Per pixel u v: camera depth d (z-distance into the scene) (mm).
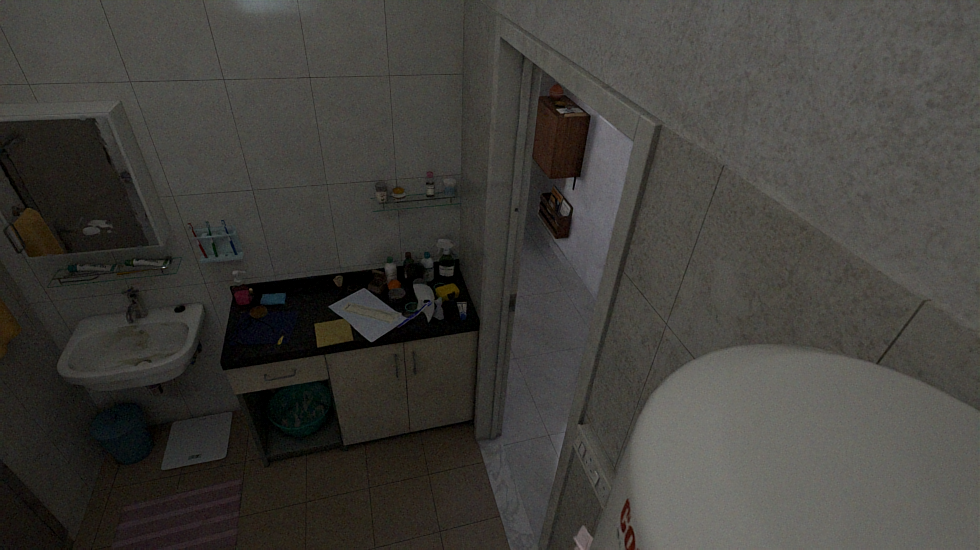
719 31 682
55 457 2163
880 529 290
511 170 1787
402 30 1892
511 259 2018
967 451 337
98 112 1672
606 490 1133
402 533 2324
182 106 1840
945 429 351
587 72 1047
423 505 2435
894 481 314
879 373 393
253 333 2160
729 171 685
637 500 342
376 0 1809
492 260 2009
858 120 514
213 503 2384
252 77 1847
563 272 4040
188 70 1778
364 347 2193
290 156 2057
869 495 306
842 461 325
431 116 2120
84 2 1590
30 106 1677
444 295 2377
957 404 372
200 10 1685
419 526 2353
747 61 642
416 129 2135
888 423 352
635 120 865
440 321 2290
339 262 2424
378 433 2601
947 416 361
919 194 467
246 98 1883
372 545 2274
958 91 428
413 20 1882
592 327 1134
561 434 2804
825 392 373
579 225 3751
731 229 695
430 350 2341
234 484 2465
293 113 1961
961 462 329
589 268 3678
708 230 741
